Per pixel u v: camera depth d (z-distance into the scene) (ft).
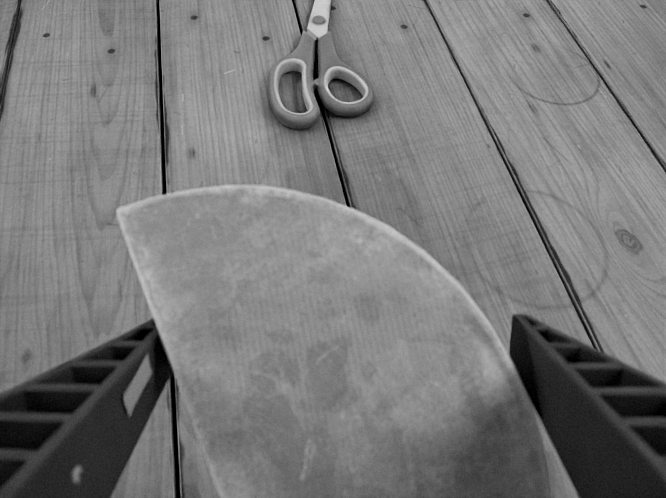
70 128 1.299
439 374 0.398
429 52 1.495
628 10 1.638
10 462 0.263
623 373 0.359
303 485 0.381
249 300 0.415
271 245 0.427
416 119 1.350
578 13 1.620
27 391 0.335
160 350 0.431
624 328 1.053
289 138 1.302
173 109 1.344
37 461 0.259
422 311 0.410
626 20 1.609
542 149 1.307
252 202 0.437
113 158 1.251
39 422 0.298
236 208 0.436
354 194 1.214
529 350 0.423
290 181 1.229
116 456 0.346
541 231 1.176
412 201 1.208
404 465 0.383
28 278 1.074
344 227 0.429
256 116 1.339
